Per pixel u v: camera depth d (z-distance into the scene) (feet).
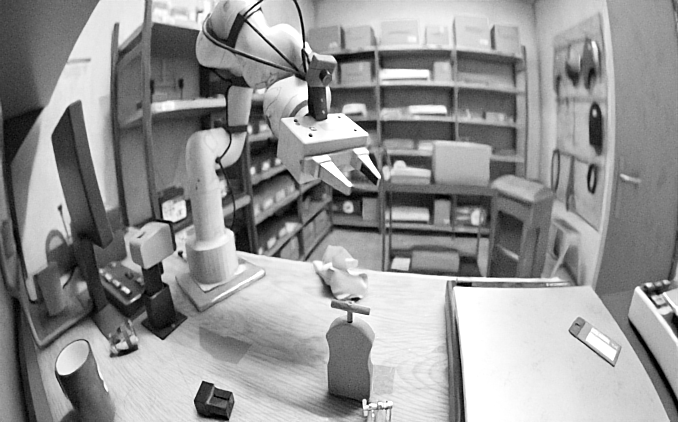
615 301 0.980
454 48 8.904
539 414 0.566
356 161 1.232
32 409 0.277
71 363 0.674
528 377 0.714
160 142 4.572
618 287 2.327
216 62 1.595
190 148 1.724
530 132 9.813
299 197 8.732
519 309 1.063
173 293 1.844
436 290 1.806
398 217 11.269
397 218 11.292
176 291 1.874
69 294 1.543
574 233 5.767
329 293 1.889
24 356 0.426
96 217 1.176
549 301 1.045
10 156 1.166
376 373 1.220
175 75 4.751
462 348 0.942
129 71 3.543
